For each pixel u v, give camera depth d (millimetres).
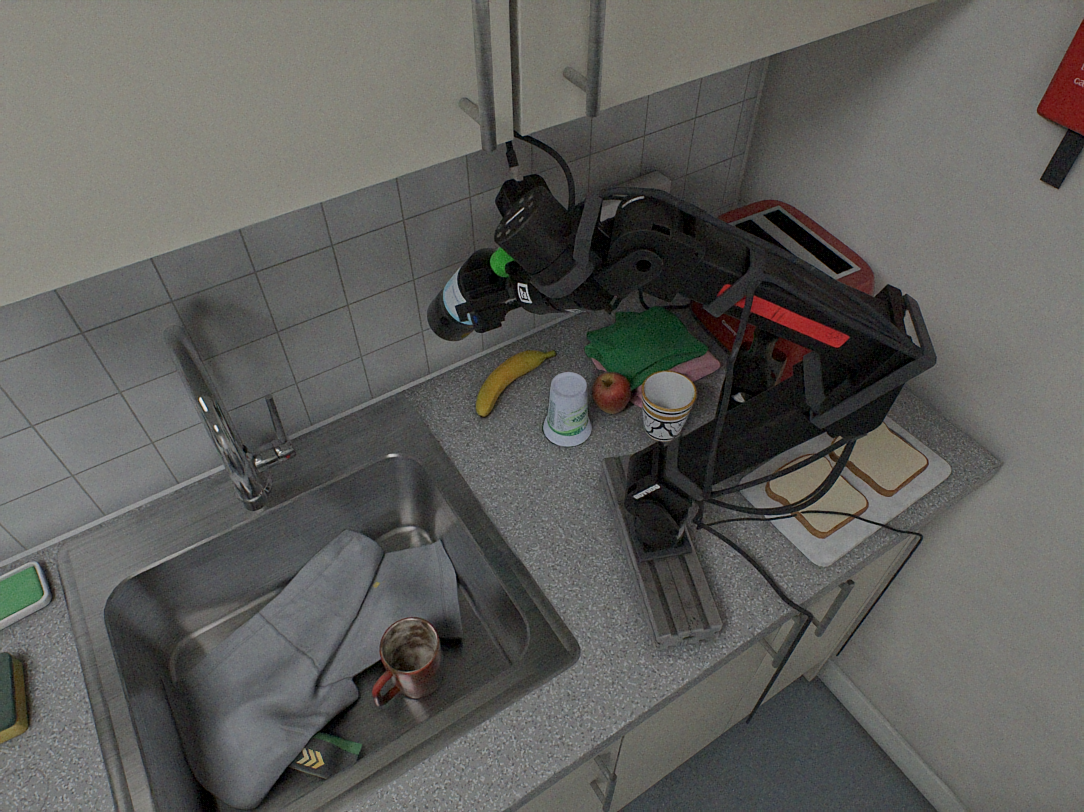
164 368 933
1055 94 819
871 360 656
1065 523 1075
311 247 937
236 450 744
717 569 985
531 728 852
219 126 498
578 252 626
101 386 902
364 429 1138
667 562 948
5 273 484
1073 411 996
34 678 890
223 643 1093
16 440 886
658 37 651
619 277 622
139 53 446
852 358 660
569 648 910
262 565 1100
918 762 1602
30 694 878
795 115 1185
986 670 1332
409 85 553
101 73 442
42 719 859
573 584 971
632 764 1247
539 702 872
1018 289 991
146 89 460
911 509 1046
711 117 1182
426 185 971
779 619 944
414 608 1116
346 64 517
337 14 493
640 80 671
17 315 794
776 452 771
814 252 1155
